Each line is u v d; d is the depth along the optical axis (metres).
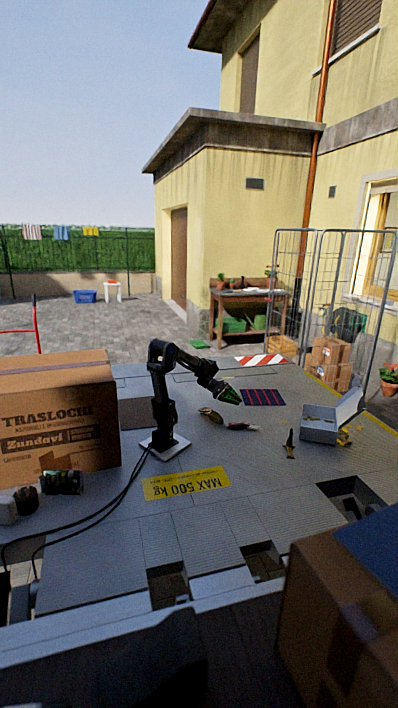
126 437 1.437
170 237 8.371
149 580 1.742
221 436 1.460
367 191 4.213
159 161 7.178
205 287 5.318
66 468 1.186
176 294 8.290
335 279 3.645
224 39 7.975
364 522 0.654
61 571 0.869
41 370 1.199
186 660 0.611
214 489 1.159
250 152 4.816
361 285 4.663
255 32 6.633
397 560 0.579
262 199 5.088
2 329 5.932
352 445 1.420
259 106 6.598
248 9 6.739
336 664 0.525
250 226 5.180
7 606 0.880
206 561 0.905
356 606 0.510
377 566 0.567
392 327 3.949
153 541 0.959
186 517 1.043
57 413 1.109
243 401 1.767
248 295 5.028
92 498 1.107
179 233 7.531
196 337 5.752
